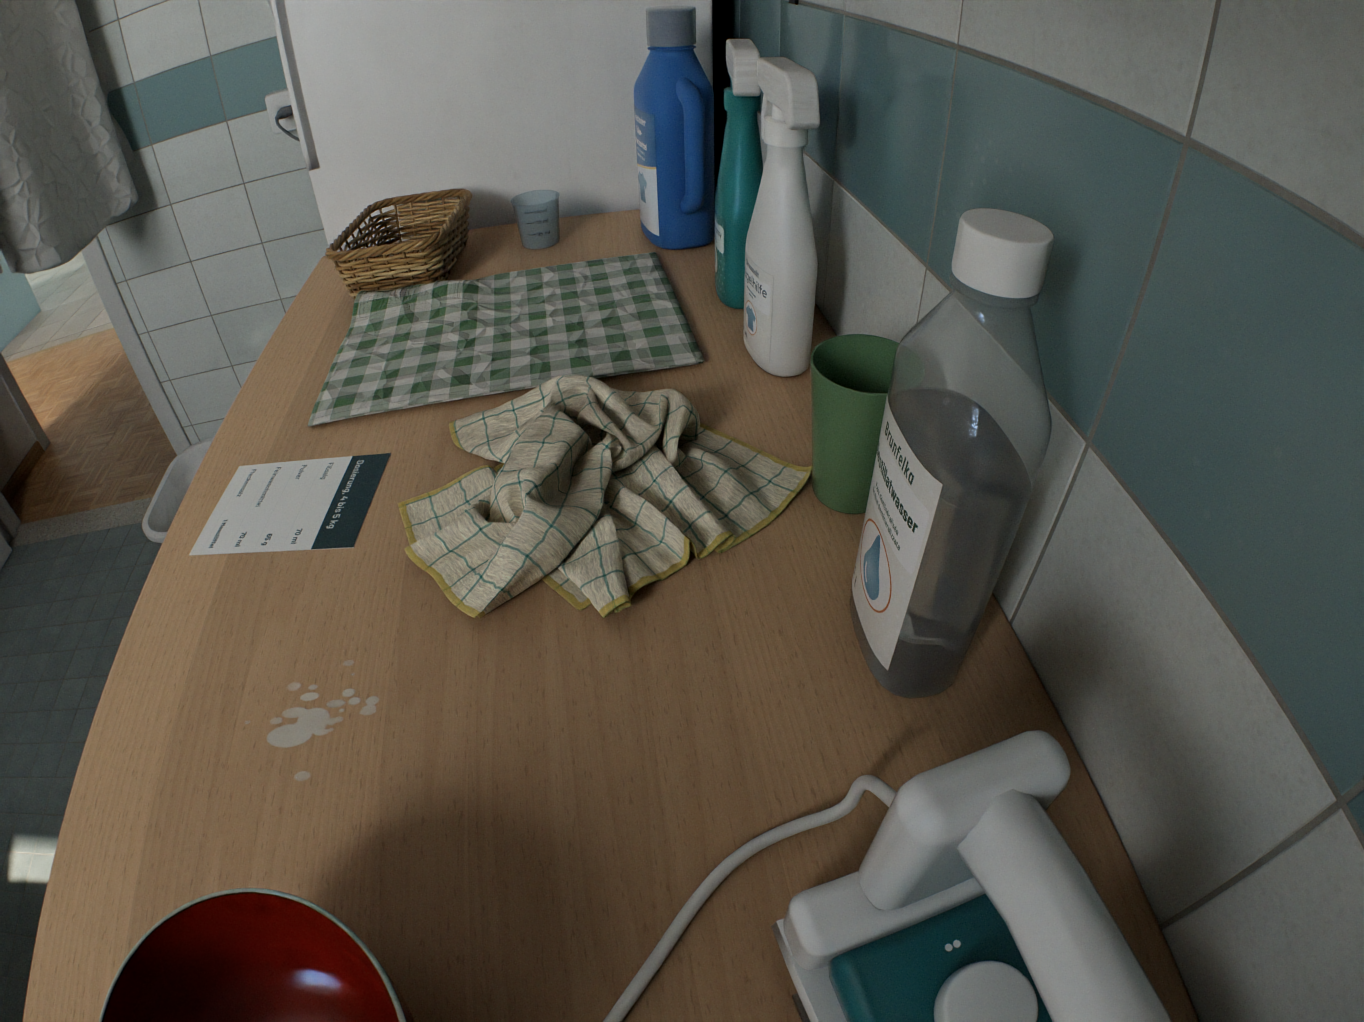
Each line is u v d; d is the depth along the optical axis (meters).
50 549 1.739
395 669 0.395
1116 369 0.293
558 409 0.509
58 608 1.568
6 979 0.848
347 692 0.381
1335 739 0.186
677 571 0.450
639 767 0.354
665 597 0.435
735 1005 0.269
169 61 1.047
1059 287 0.322
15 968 0.871
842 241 0.610
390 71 0.734
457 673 0.394
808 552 0.461
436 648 0.406
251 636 0.408
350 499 0.501
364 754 0.354
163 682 0.379
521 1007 0.266
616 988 0.274
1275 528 0.211
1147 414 0.275
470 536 0.439
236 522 0.485
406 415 0.578
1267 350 0.203
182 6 0.979
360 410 0.572
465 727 0.369
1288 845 0.206
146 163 1.176
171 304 1.417
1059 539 0.357
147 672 0.383
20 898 0.981
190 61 1.064
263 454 0.545
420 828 0.325
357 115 0.761
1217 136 0.200
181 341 1.489
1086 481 0.327
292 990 0.247
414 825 0.326
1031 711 0.372
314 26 0.668
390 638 0.411
